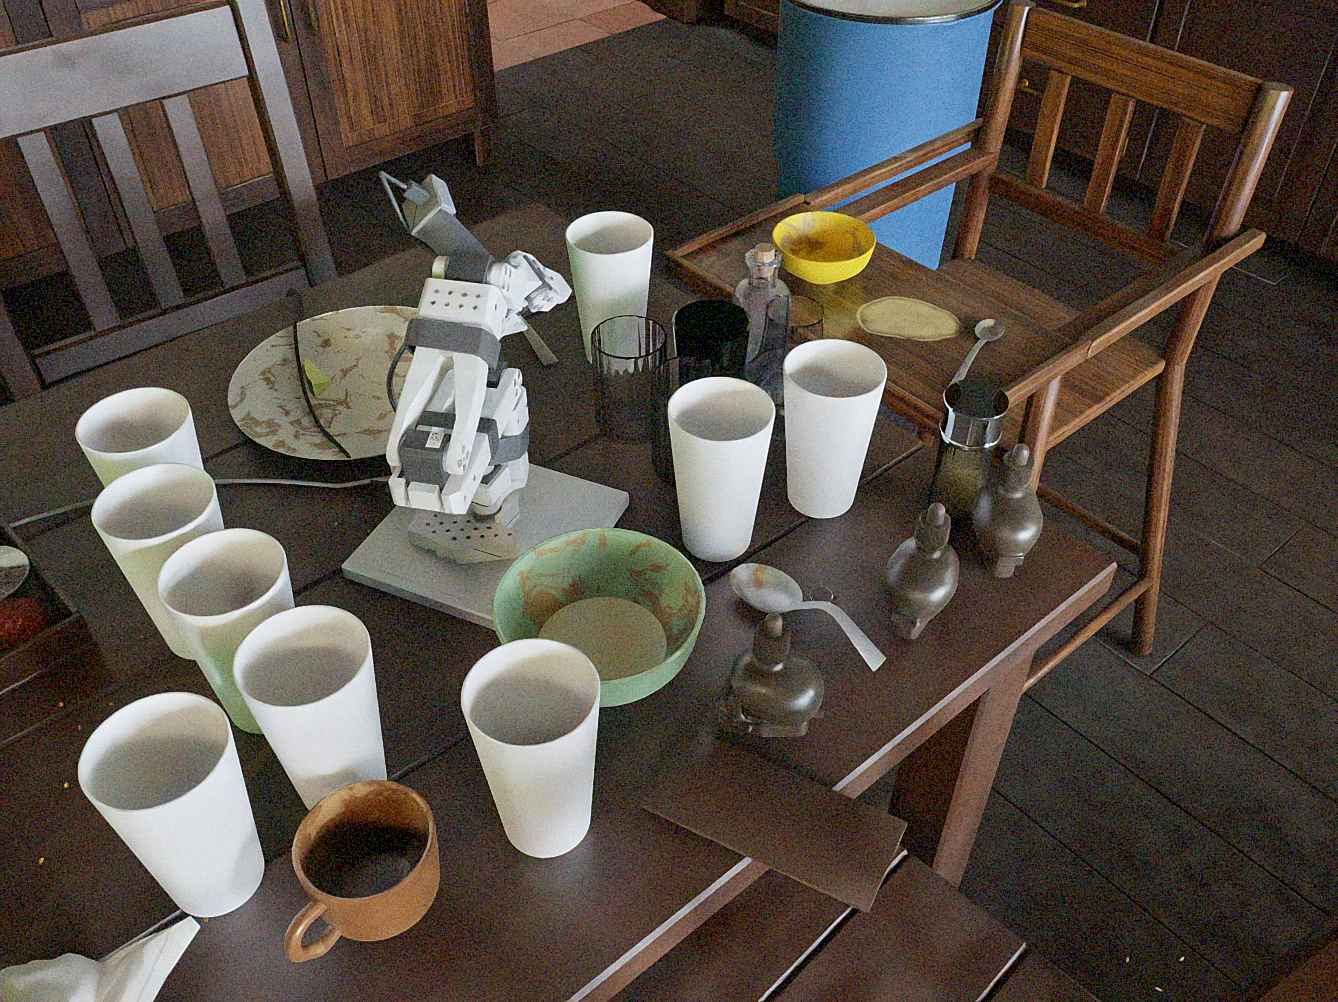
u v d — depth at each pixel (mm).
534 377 1123
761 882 1046
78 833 755
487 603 884
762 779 777
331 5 2548
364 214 2872
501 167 3057
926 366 1145
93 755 646
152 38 1297
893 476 1015
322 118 2669
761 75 3501
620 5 3943
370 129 2771
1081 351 1158
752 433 909
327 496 996
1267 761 1680
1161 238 1409
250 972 686
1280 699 1763
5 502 991
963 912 1025
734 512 893
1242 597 1919
